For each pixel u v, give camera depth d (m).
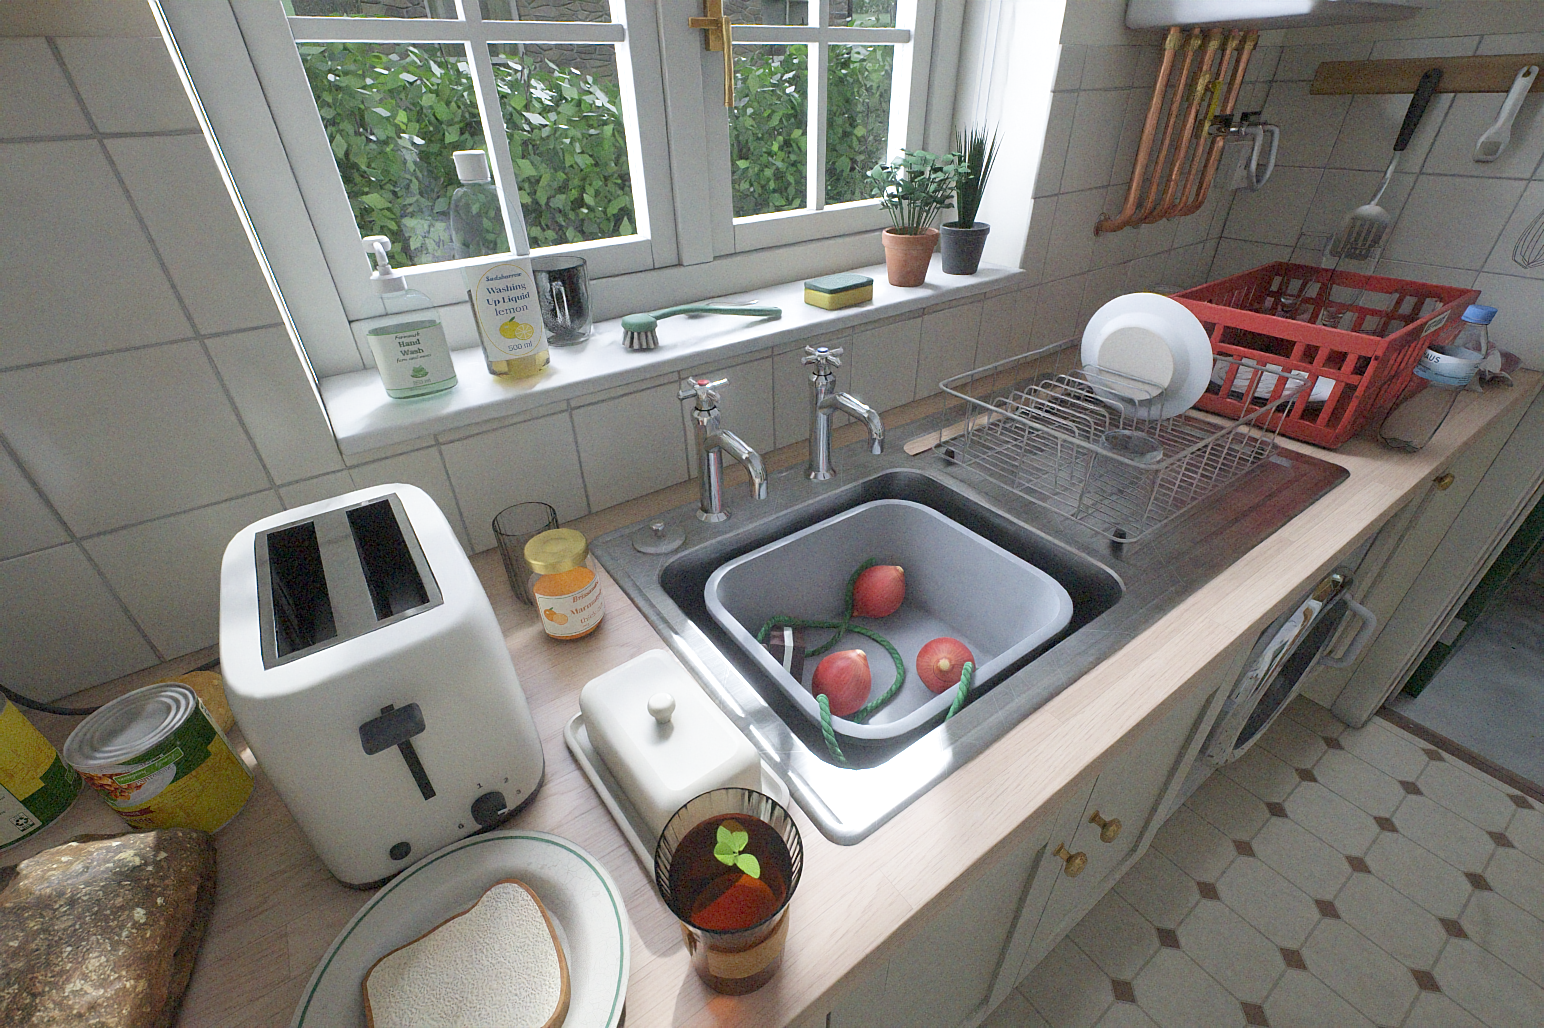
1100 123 1.130
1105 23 1.042
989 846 0.487
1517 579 1.805
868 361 1.060
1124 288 1.408
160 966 0.397
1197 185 1.393
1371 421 1.019
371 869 0.454
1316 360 0.949
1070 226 1.207
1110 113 1.134
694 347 0.863
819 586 0.916
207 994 0.419
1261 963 1.217
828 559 0.907
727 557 0.847
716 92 0.941
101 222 0.512
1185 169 1.341
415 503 0.554
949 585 0.902
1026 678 0.619
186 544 0.636
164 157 0.515
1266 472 0.939
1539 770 1.534
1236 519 0.835
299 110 0.700
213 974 0.429
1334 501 0.863
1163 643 0.656
